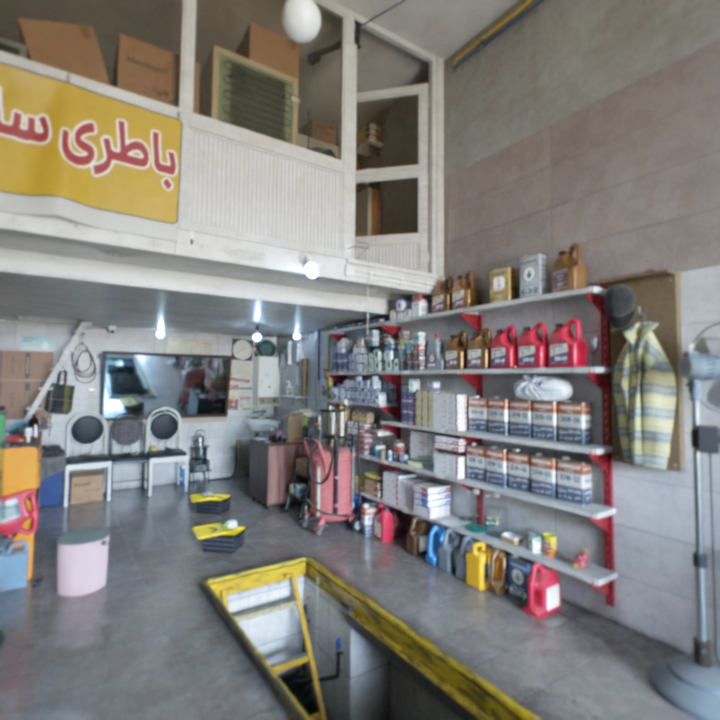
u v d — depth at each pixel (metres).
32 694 2.050
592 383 2.876
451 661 2.266
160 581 3.202
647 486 2.589
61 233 2.449
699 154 2.439
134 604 2.872
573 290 2.760
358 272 3.506
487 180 3.650
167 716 1.924
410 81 4.408
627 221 2.736
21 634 2.525
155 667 2.249
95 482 5.257
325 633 3.237
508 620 2.726
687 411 2.441
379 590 3.099
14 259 2.817
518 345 3.140
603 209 2.860
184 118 2.829
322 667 3.253
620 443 2.653
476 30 3.759
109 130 2.583
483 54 3.735
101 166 2.558
